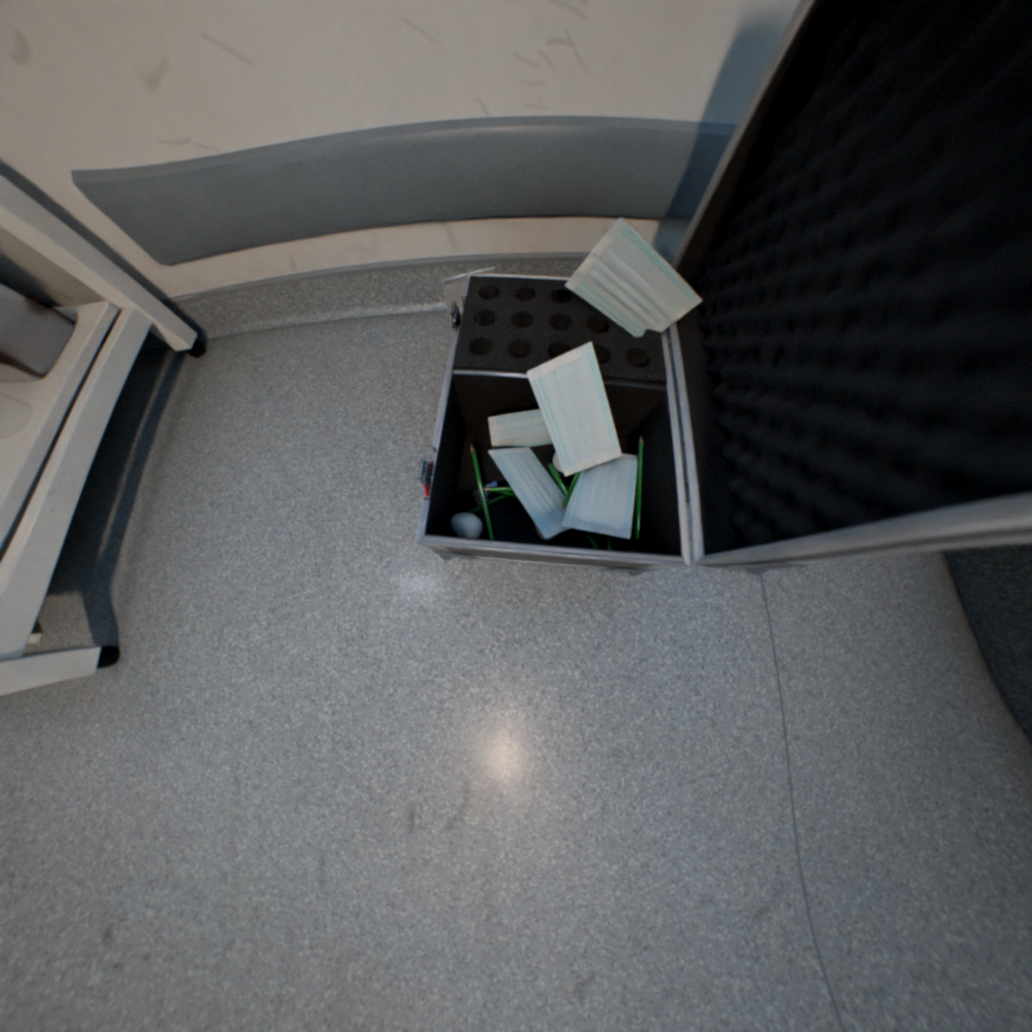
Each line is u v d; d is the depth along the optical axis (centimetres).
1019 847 35.0
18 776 39.9
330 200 41.1
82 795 38.9
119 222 39.2
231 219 41.4
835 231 19.4
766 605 45.6
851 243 18.9
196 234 42.5
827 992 31.4
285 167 36.1
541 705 42.8
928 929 32.9
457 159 37.5
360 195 41.0
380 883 36.2
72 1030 32.5
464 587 47.7
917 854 34.8
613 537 46.9
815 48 20.0
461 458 51.0
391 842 37.8
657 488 39.7
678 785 39.1
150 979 33.1
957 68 14.0
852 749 38.9
